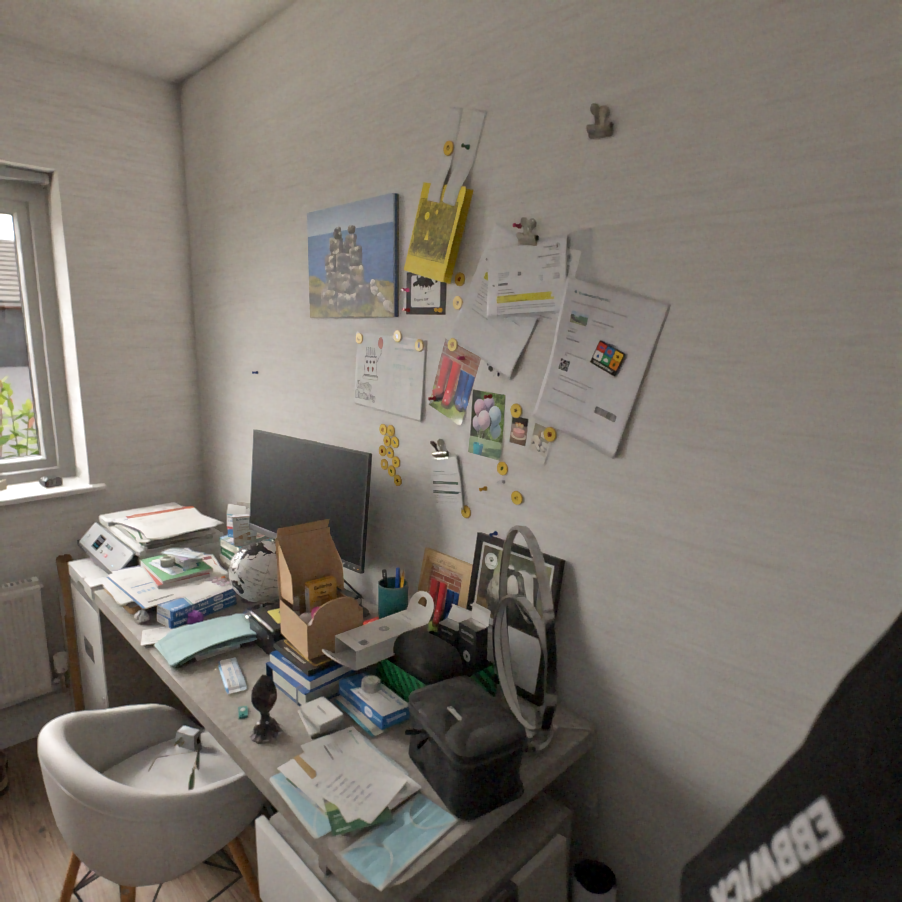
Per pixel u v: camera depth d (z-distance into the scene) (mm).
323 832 971
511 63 1235
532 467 1326
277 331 2041
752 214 947
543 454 1297
